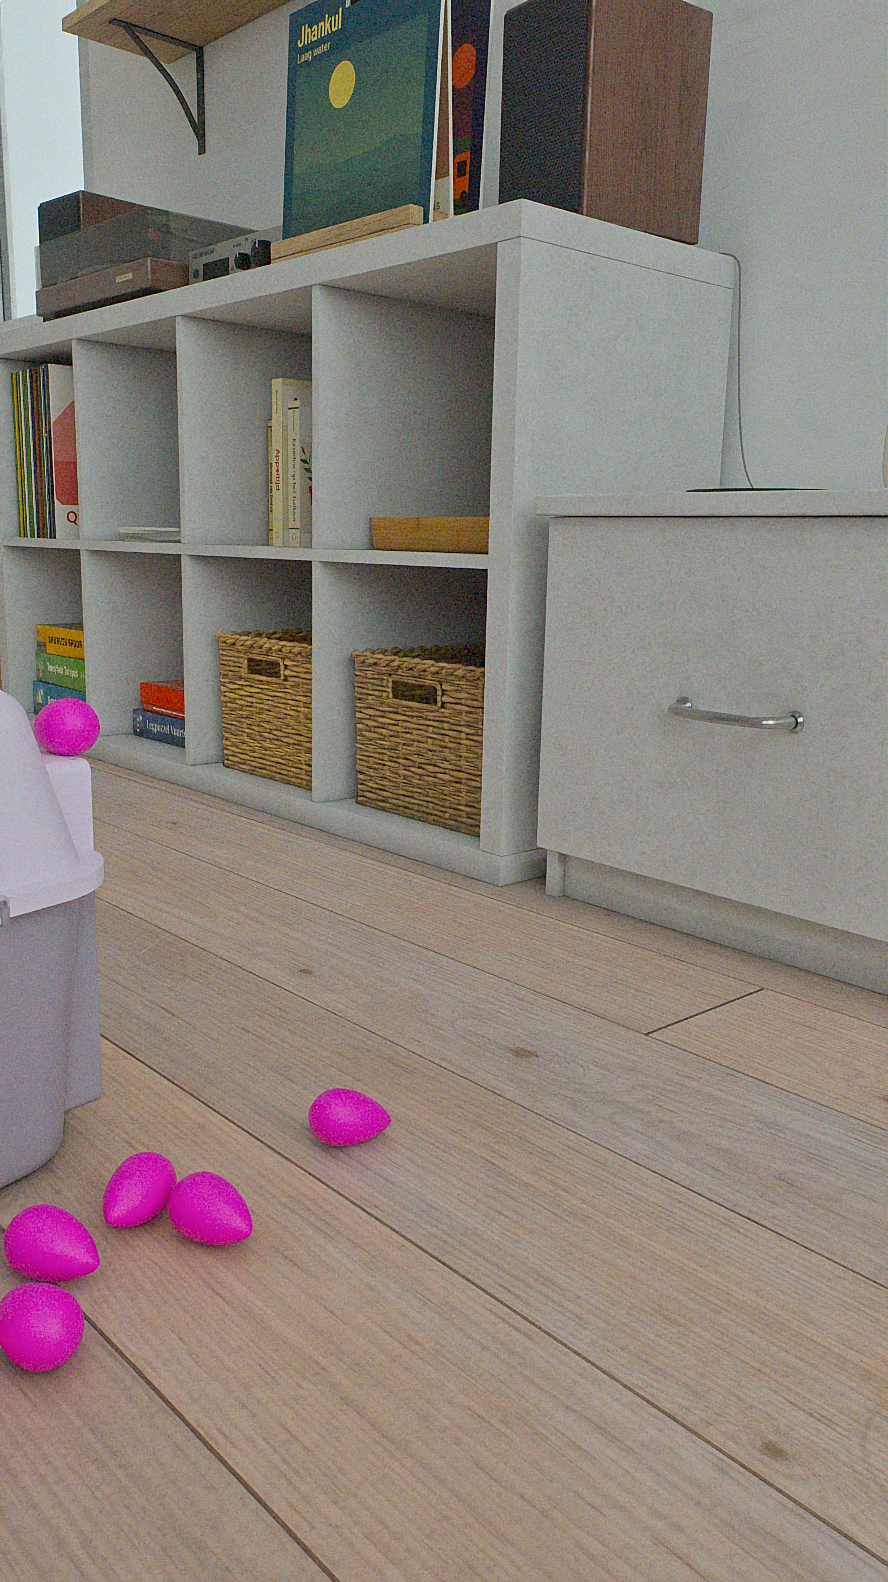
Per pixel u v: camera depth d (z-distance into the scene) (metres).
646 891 1.353
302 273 1.625
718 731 1.218
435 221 1.429
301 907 1.381
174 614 2.332
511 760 1.457
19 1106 0.761
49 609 2.533
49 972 0.759
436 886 1.476
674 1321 0.663
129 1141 0.844
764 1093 0.940
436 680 1.582
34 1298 0.609
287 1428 0.578
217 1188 0.717
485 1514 0.531
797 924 1.214
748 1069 0.982
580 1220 0.758
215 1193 0.714
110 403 2.181
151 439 2.244
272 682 1.859
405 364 1.723
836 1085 0.957
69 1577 0.496
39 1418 0.582
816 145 1.501
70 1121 0.871
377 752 1.693
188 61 2.472
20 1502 0.533
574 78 1.394
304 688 1.794
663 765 1.274
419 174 1.504
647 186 1.464
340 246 1.561
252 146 2.347
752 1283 0.699
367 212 1.581
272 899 1.409
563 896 1.447
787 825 1.172
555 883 1.439
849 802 1.120
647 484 1.539
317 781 1.743
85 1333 0.643
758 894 1.206
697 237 1.527
